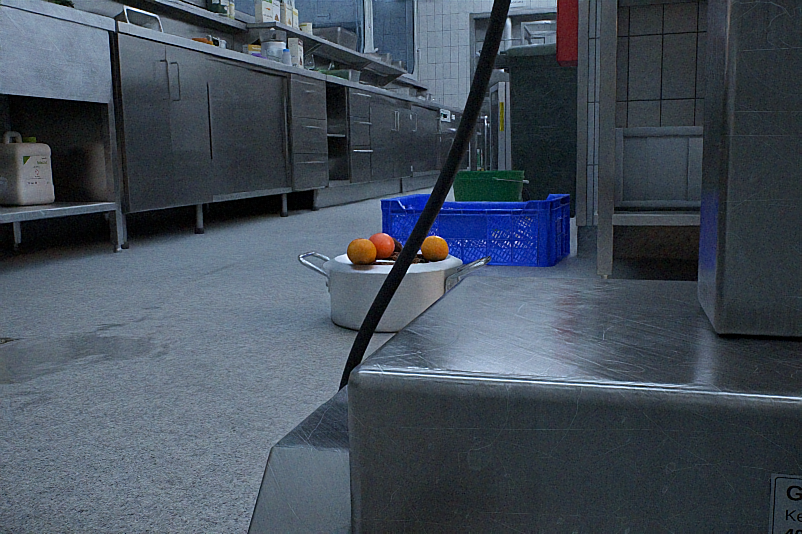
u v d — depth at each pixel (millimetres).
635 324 451
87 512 795
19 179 2838
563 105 4056
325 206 5444
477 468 358
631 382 341
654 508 338
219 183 3822
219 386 1224
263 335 1569
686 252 2517
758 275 406
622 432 337
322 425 464
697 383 335
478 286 591
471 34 9923
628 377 346
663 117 2477
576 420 342
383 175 6374
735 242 407
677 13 2422
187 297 2018
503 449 353
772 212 400
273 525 405
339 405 501
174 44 3344
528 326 452
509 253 2710
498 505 358
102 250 3117
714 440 327
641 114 2494
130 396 1182
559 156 4111
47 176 2969
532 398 346
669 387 335
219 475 881
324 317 1732
